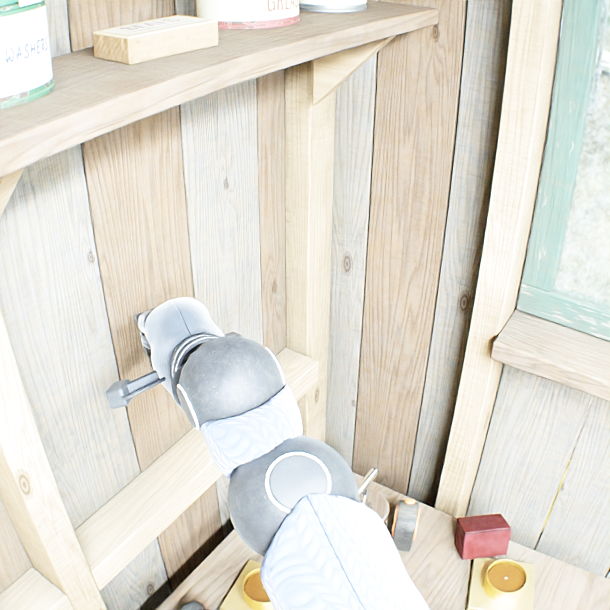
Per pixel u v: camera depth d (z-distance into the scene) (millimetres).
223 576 963
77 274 700
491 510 1173
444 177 927
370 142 967
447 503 1126
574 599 912
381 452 1263
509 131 769
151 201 767
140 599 1001
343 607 364
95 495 833
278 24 580
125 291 776
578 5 698
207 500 1094
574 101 759
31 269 641
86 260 706
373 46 779
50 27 561
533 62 711
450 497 1115
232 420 445
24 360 667
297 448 429
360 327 1147
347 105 958
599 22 705
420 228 989
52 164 623
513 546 1009
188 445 957
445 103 872
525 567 955
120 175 710
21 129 336
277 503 404
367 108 942
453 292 1008
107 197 704
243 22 569
